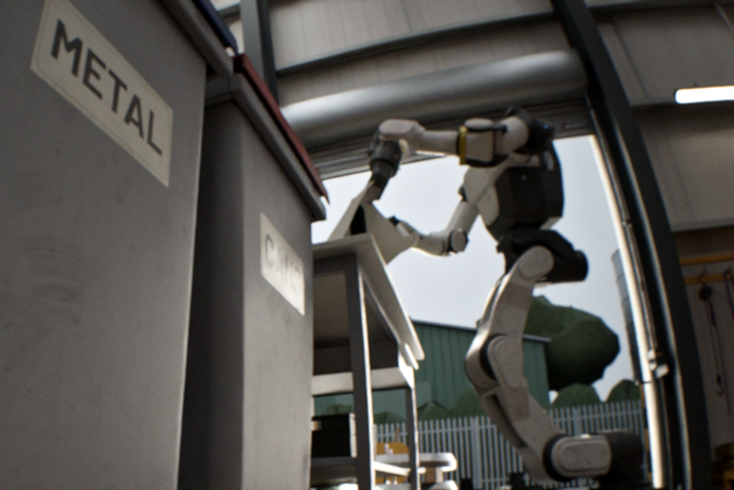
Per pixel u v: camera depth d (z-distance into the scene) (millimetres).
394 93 4911
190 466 803
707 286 3264
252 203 899
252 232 889
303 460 1067
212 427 797
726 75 3566
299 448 1046
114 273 549
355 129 5184
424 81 4780
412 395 2290
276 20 6228
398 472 1908
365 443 1235
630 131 3548
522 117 1439
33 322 446
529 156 1597
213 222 844
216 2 6753
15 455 420
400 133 1485
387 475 2068
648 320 3592
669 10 3906
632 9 4118
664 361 3399
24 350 435
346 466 1286
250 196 893
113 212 552
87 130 518
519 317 1542
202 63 764
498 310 1553
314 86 5802
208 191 855
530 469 1517
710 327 3253
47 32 466
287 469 979
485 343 1521
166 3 662
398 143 1521
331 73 5729
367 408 1248
